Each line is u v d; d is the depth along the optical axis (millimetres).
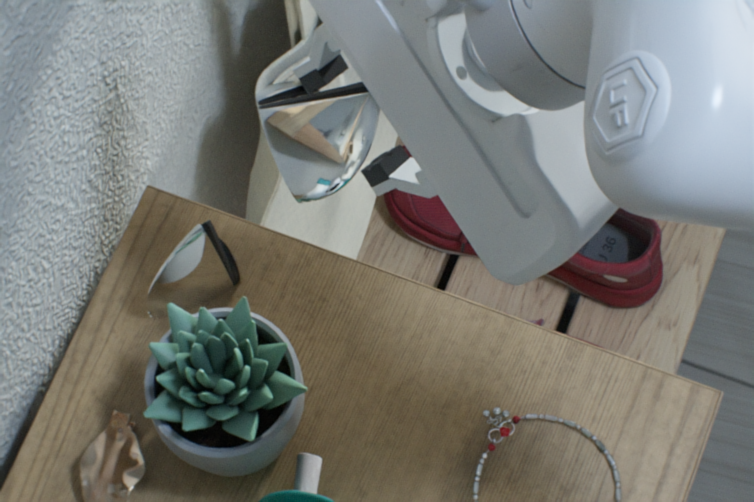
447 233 1574
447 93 811
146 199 1074
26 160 926
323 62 861
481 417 1017
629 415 1015
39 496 1006
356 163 881
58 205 994
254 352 959
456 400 1022
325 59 861
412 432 1015
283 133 891
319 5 825
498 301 1581
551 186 790
